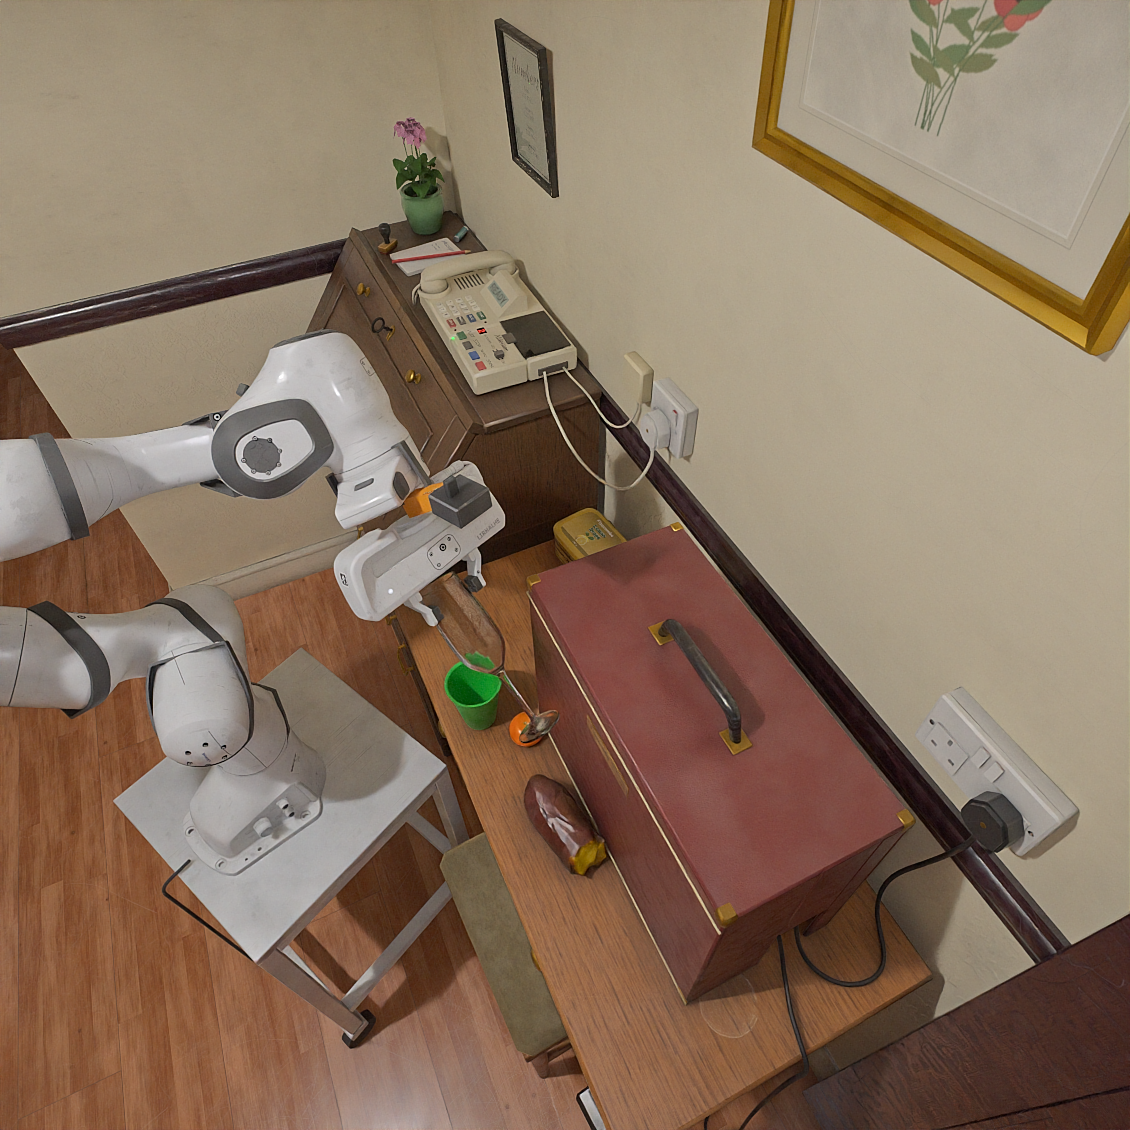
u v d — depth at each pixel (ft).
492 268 4.729
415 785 3.975
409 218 5.386
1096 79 1.471
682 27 2.644
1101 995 2.106
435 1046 5.071
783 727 2.584
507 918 4.113
